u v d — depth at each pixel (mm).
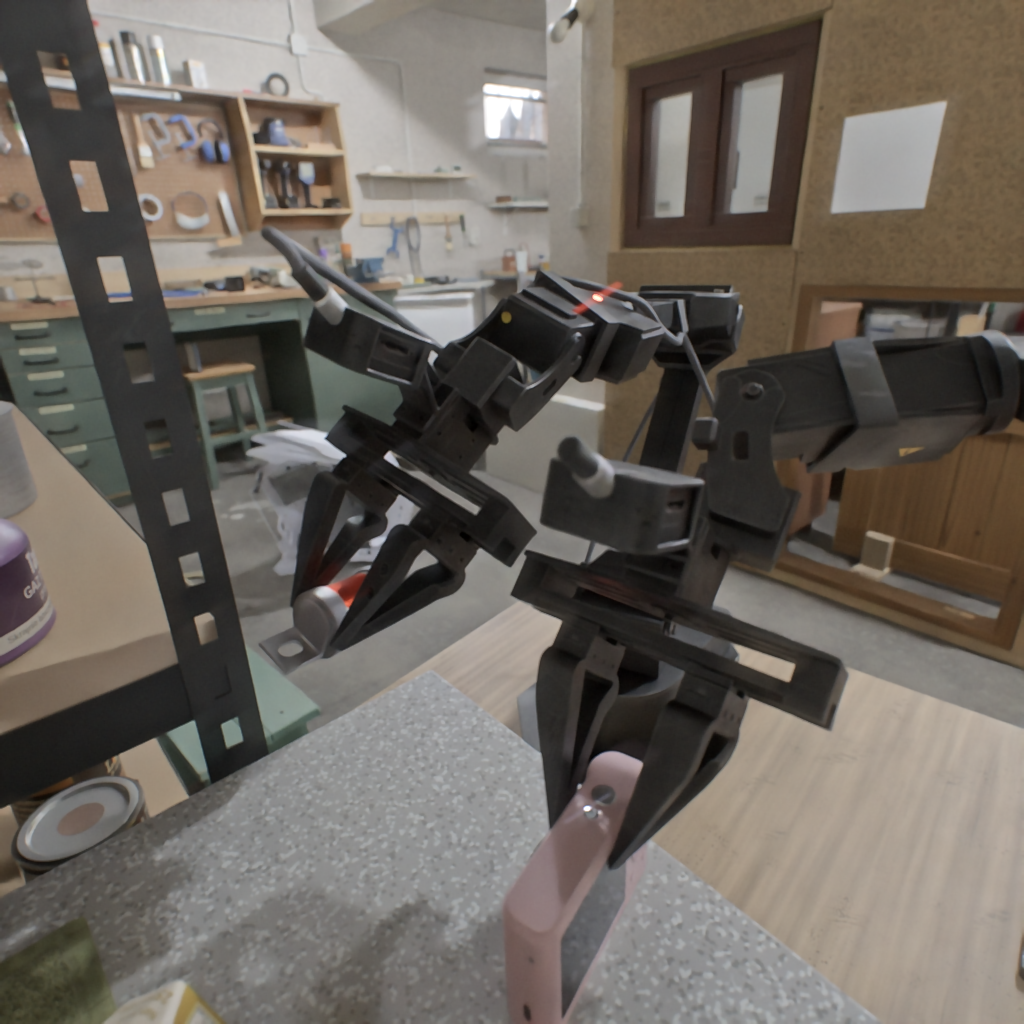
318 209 3819
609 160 2442
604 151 2447
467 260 4738
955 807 585
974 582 2135
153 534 354
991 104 1545
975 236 1627
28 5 273
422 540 335
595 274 2634
